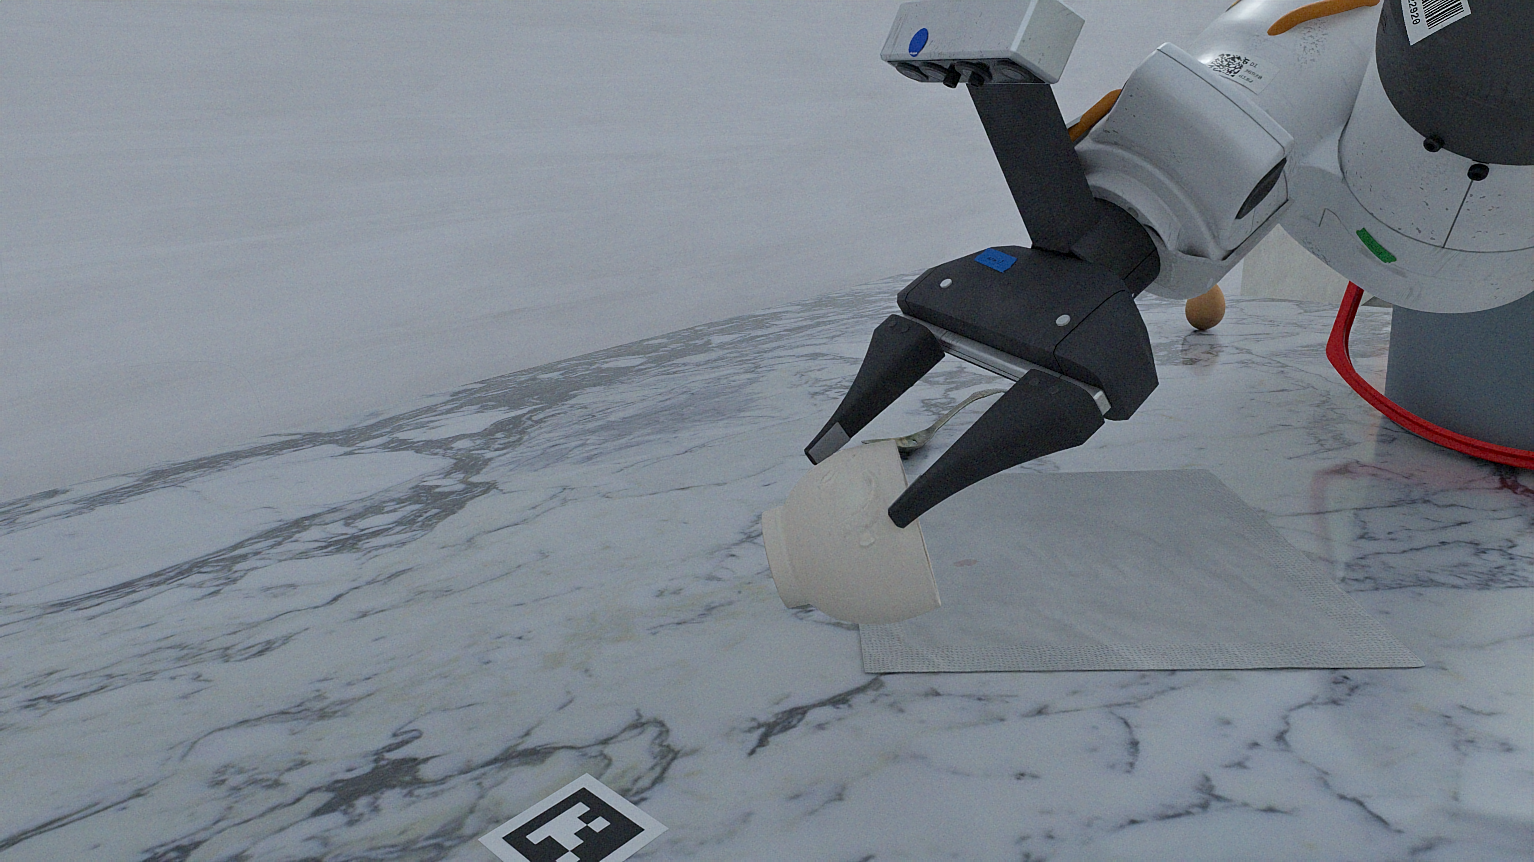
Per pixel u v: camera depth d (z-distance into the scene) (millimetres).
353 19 968
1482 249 378
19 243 800
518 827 377
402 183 1035
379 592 572
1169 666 465
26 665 508
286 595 573
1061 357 380
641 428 853
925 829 368
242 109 907
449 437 849
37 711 467
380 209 1022
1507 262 383
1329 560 565
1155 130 386
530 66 1126
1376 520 615
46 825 389
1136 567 563
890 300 1369
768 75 1423
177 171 876
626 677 475
